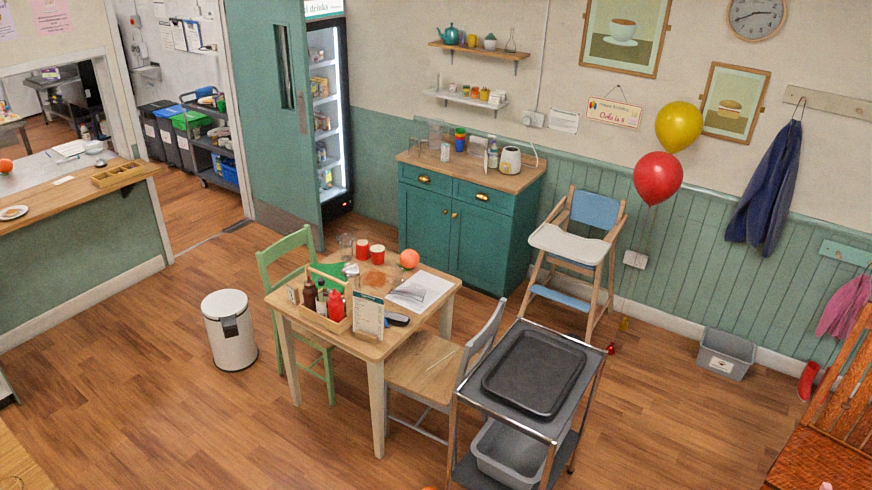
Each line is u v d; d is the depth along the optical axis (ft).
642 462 8.517
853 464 6.781
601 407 9.541
